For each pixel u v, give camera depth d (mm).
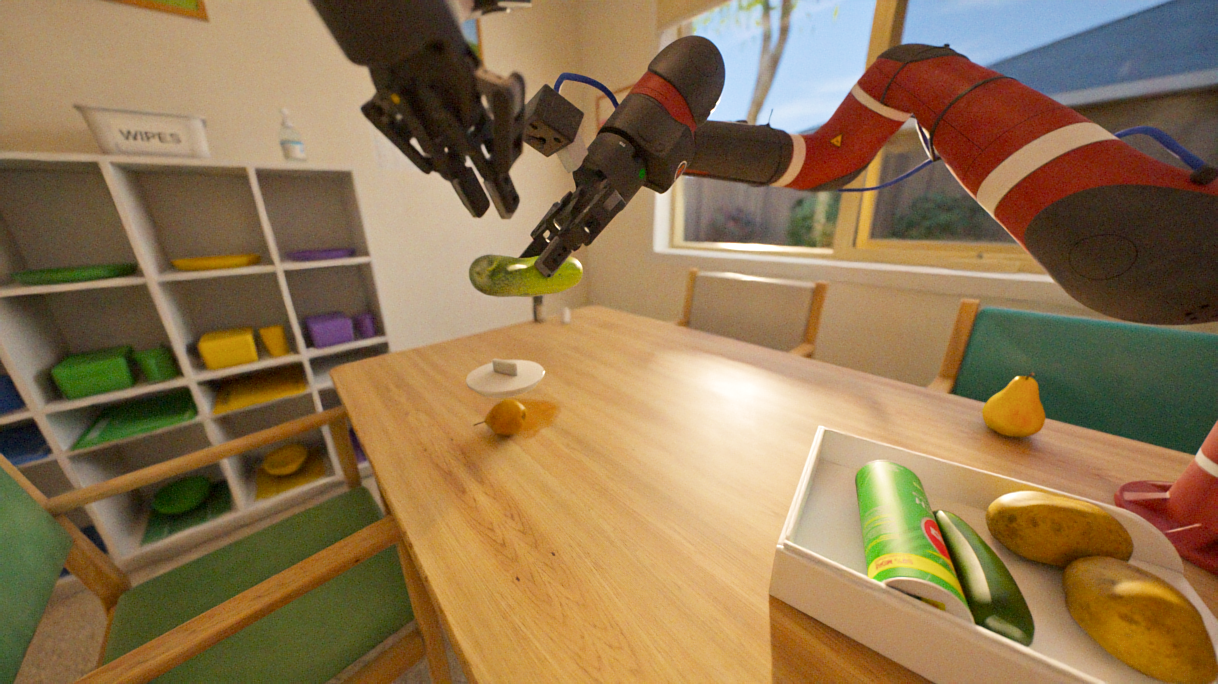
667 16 1799
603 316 1402
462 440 660
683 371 910
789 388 809
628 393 810
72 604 1196
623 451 616
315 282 1688
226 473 1365
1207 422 738
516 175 2211
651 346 1081
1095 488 507
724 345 1071
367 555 568
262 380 1555
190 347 1327
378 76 245
